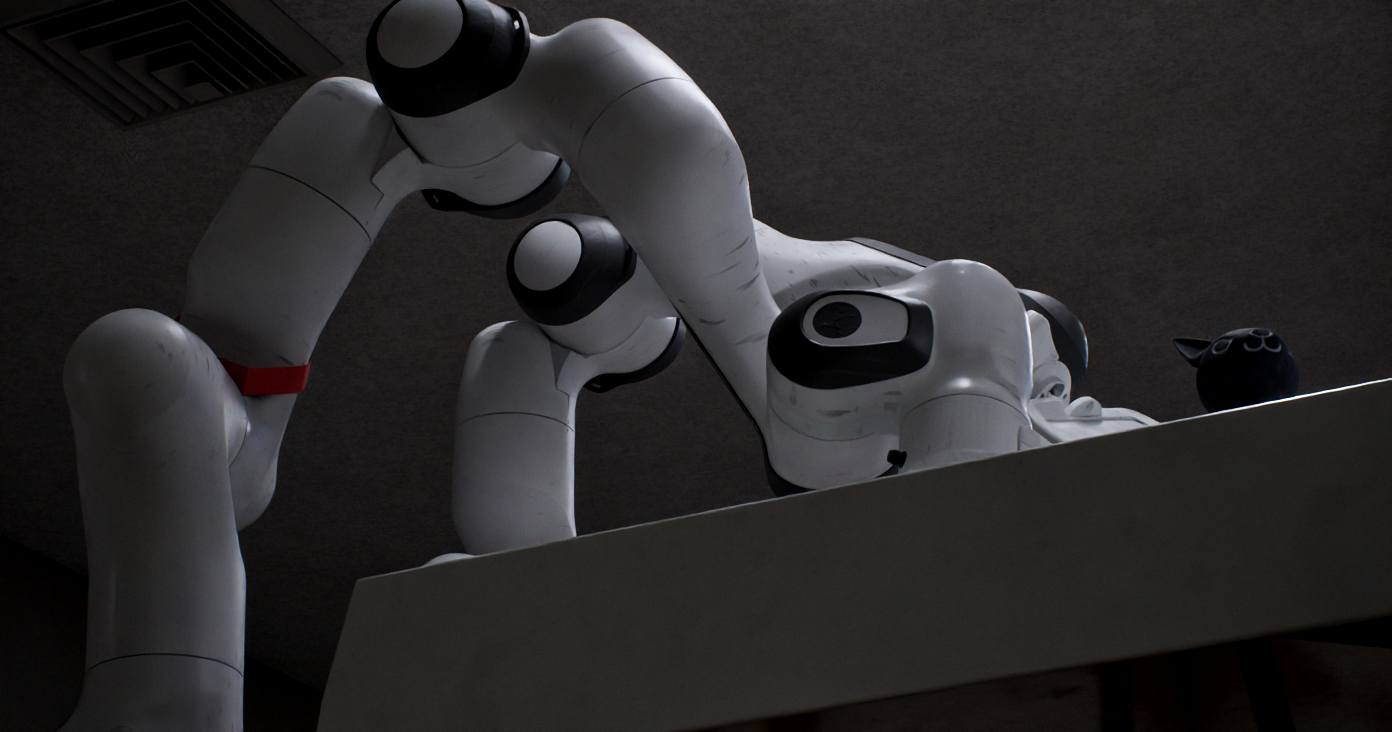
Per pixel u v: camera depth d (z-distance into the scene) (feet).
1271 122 14.773
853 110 14.498
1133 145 14.938
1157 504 5.283
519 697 5.632
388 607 5.871
